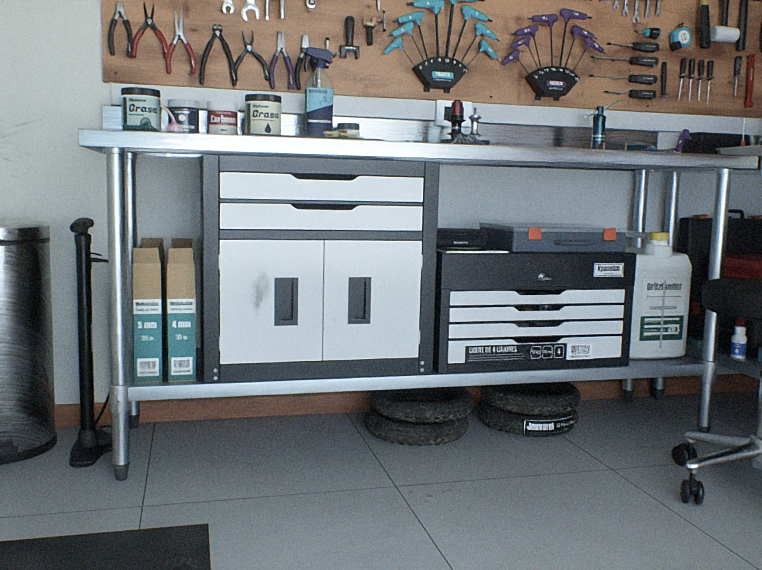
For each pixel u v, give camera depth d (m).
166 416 2.331
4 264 1.897
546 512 1.737
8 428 1.947
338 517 1.684
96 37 2.156
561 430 2.271
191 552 1.498
